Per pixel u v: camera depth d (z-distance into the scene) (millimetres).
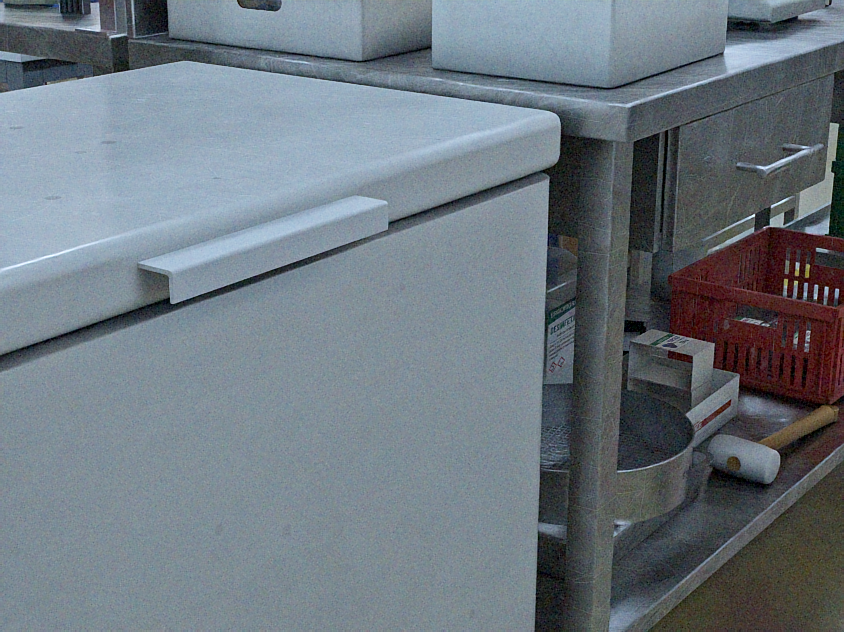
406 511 1379
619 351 1596
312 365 1223
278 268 1180
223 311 1122
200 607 1168
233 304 1130
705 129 1619
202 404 1123
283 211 1149
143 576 1108
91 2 2159
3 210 1091
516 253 1447
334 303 1230
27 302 962
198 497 1140
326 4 1675
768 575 2331
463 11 1586
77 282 994
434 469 1404
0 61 2691
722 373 2365
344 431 1276
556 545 1844
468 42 1593
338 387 1257
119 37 1865
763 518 2048
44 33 1922
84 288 1000
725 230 3642
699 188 1636
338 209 1173
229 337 1133
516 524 1553
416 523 1397
